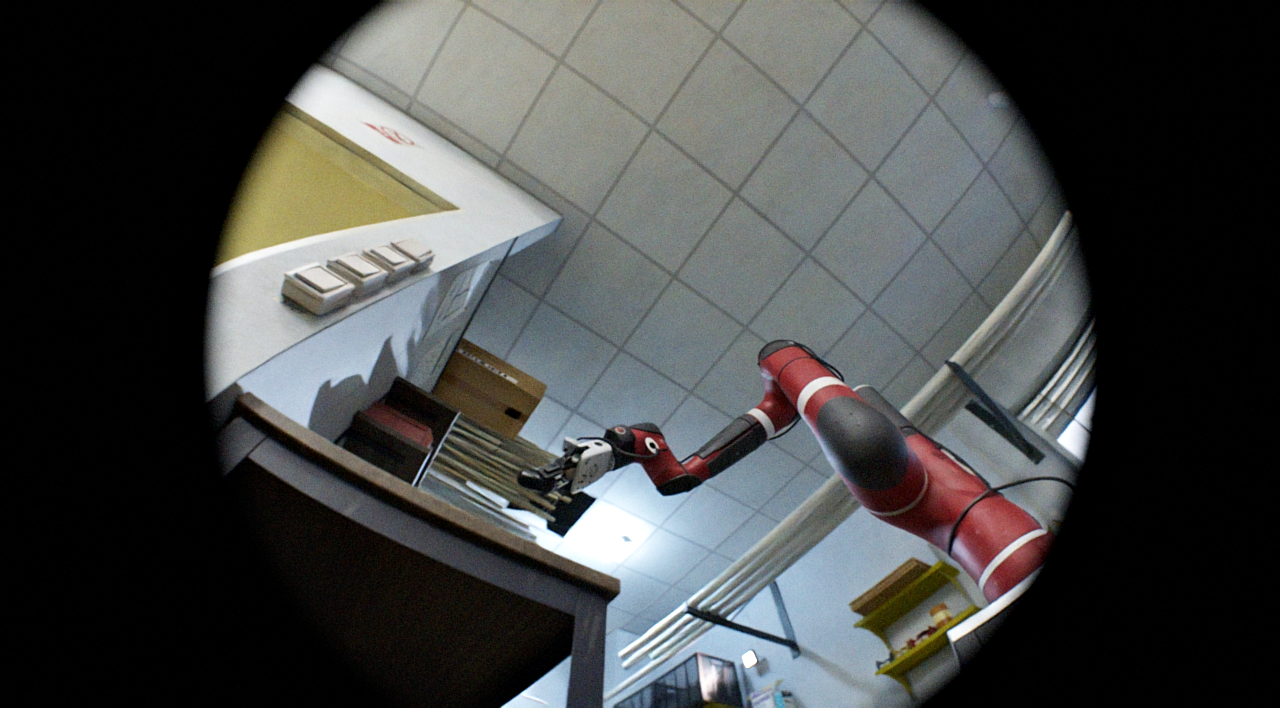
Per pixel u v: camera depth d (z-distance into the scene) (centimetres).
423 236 87.2
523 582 40.7
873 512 66.8
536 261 232.6
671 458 94.8
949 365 177.5
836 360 269.0
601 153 210.0
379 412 83.8
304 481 33.7
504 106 197.4
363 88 186.5
